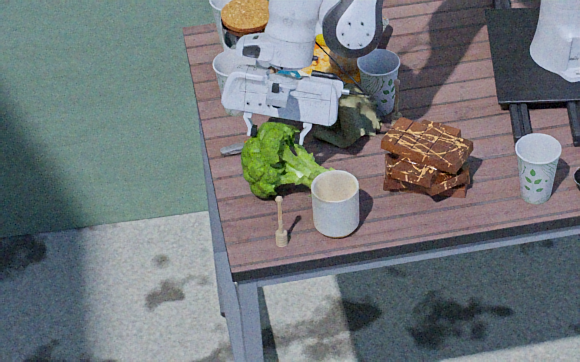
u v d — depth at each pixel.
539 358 3.719
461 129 3.081
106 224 4.060
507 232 2.886
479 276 3.918
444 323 3.802
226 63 3.102
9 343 3.759
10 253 3.983
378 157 3.021
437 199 2.934
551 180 2.894
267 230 2.875
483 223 2.886
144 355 3.730
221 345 3.752
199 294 3.876
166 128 3.904
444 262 3.954
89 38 3.700
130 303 3.854
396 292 3.878
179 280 3.911
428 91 3.168
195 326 3.798
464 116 3.111
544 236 2.929
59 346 3.752
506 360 3.714
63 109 3.811
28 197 3.956
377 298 3.864
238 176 2.983
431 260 3.959
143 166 3.964
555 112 3.119
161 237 4.024
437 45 3.280
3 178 3.905
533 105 3.135
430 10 3.370
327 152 3.033
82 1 3.634
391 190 2.950
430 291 3.880
